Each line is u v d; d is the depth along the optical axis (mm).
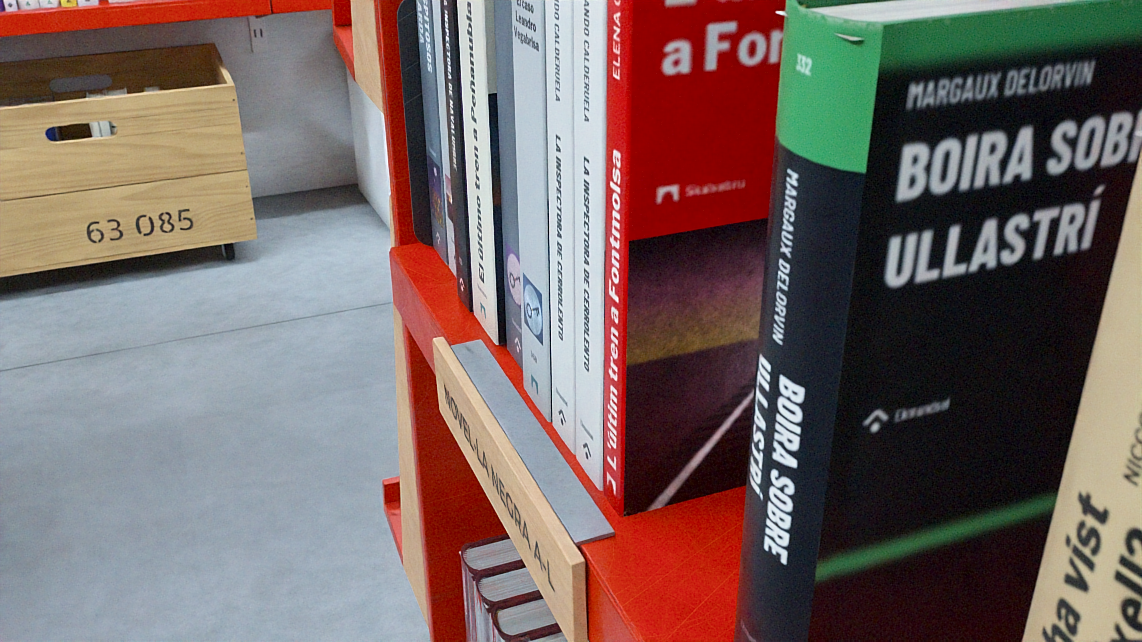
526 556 413
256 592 1207
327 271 1957
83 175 1806
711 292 355
